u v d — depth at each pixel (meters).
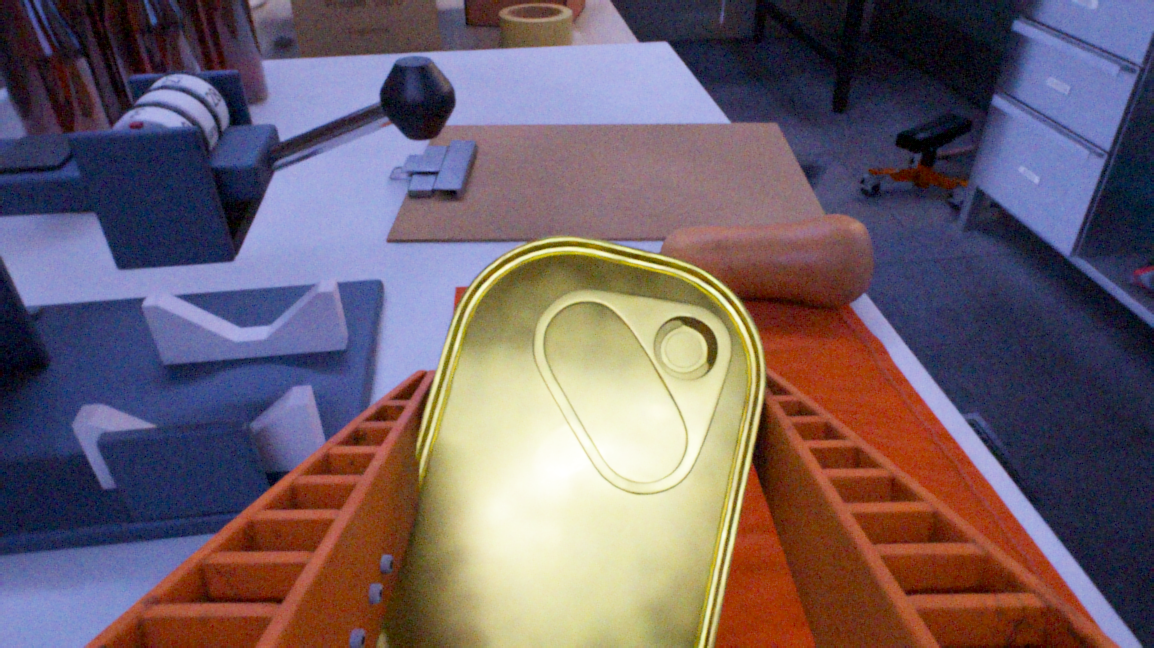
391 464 0.121
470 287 0.145
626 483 0.138
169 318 0.429
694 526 0.138
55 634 0.319
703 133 0.752
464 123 0.786
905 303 2.151
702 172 0.679
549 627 0.135
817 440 0.132
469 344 0.146
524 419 0.143
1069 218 1.973
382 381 0.453
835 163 2.922
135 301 0.500
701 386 0.142
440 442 0.142
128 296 0.528
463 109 0.818
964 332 2.039
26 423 0.406
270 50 1.176
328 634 0.091
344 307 0.493
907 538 0.102
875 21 4.202
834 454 0.121
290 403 0.356
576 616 0.135
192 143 0.320
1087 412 1.781
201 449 0.333
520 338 0.146
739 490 0.137
